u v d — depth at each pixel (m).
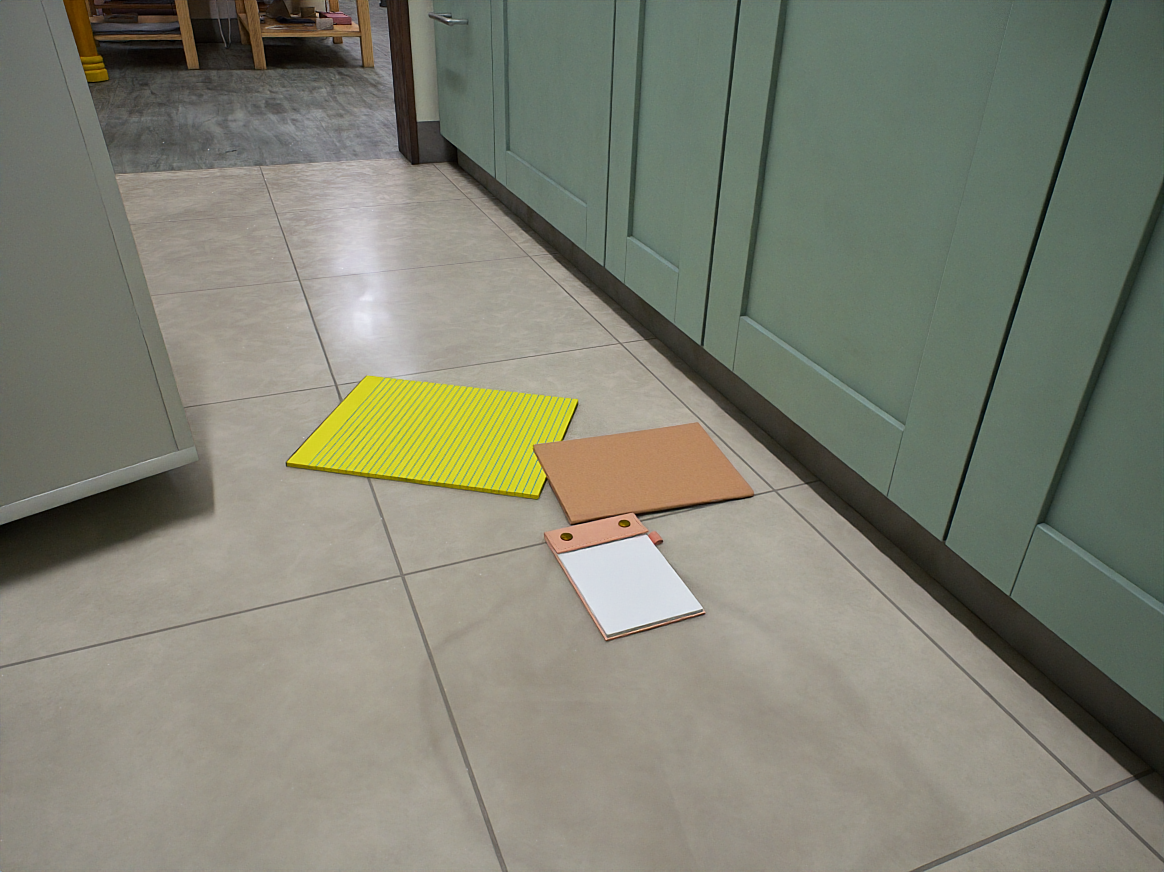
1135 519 0.563
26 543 0.805
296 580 0.770
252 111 2.632
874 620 0.746
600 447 0.963
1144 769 0.620
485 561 0.800
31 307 0.703
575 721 0.642
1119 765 0.622
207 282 1.392
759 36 0.834
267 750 0.612
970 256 0.641
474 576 0.781
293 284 1.395
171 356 1.154
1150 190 0.509
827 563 0.812
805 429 0.875
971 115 0.628
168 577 0.769
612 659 0.697
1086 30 0.529
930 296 0.696
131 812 0.567
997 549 0.666
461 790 0.588
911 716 0.655
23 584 0.756
